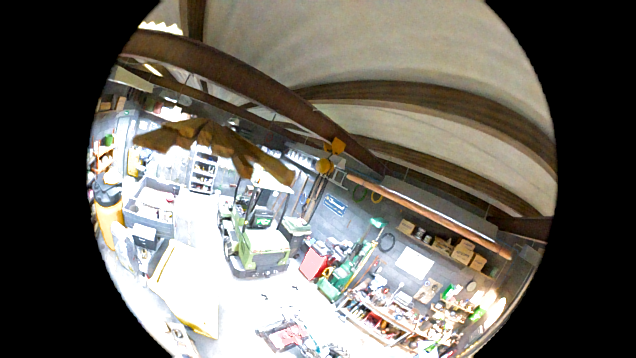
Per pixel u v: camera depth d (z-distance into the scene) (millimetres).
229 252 2331
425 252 2168
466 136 622
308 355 914
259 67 1033
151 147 207
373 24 341
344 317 1981
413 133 1158
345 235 3484
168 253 824
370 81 708
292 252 3624
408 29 274
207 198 4283
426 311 1580
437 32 208
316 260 2999
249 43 639
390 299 2080
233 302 1578
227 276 2078
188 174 3937
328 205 4040
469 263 1326
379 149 1755
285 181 583
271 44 650
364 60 586
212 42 617
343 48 551
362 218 3307
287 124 3411
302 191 4835
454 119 420
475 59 195
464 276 1384
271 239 2633
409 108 568
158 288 361
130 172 1731
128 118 1119
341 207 3753
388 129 1355
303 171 5060
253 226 2839
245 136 4872
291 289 2586
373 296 2128
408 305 1695
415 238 2178
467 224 858
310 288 2830
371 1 219
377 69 614
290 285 2699
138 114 1663
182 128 350
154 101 2011
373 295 2159
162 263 648
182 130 352
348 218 3549
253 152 891
